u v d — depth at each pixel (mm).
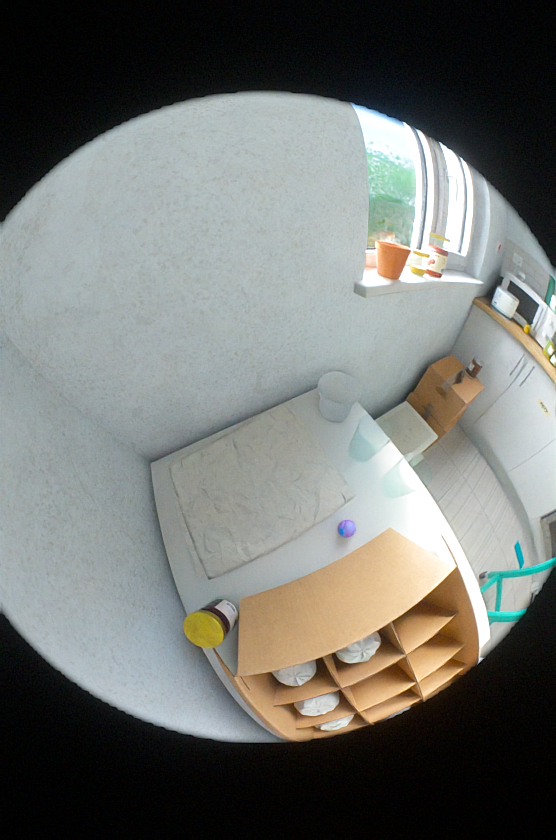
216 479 429
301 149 107
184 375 372
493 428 750
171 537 367
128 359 289
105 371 281
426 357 821
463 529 706
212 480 429
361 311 423
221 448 474
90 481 263
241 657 134
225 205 170
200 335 323
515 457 581
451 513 792
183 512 393
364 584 200
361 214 220
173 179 113
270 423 494
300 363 487
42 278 115
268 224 212
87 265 149
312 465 415
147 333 274
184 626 184
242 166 124
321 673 131
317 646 129
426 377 846
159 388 367
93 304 194
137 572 251
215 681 158
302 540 336
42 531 123
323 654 114
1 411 110
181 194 136
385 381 797
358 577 219
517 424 550
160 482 449
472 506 759
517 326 409
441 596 149
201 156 95
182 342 317
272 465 430
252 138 84
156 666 114
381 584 184
